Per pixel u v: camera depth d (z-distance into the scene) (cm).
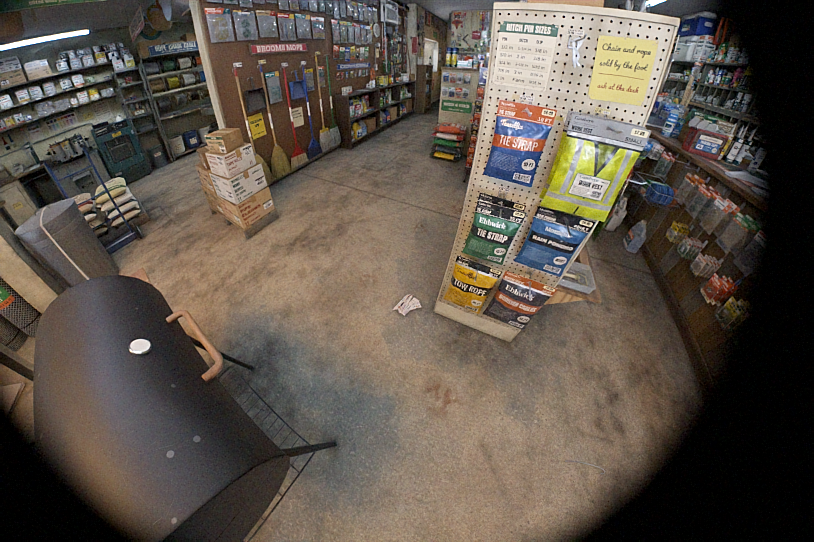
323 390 96.4
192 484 17.1
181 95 404.3
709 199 80.5
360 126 397.9
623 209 161.5
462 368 99.7
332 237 198.4
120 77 314.7
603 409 65.1
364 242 190.7
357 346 116.4
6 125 183.3
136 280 54.2
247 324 128.7
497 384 89.4
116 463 15.5
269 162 277.1
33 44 186.7
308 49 278.2
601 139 45.4
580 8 40.1
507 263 88.3
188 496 15.6
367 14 352.7
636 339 86.0
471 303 99.0
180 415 25.7
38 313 100.1
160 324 44.1
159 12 211.2
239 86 209.1
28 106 204.5
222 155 165.2
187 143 443.7
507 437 68.6
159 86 358.1
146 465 16.9
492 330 110.2
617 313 103.0
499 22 55.7
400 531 46.5
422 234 193.9
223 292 149.7
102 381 24.4
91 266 131.6
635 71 38.7
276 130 273.5
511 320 90.3
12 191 181.7
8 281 81.3
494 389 87.7
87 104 280.6
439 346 111.9
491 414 78.4
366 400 91.6
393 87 494.4
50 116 235.5
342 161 341.0
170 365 34.4
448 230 195.4
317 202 248.3
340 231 204.7
